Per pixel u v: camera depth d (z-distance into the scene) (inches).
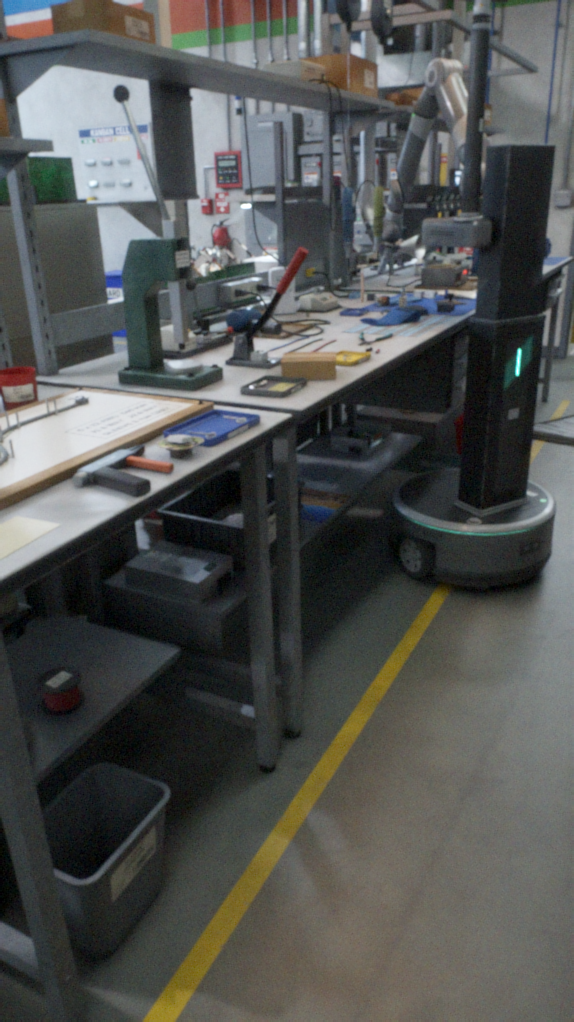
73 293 95.62
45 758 57.33
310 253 127.05
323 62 100.42
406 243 128.59
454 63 93.72
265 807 67.68
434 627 94.61
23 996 52.07
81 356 98.77
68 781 71.33
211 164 267.96
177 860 62.51
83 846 58.69
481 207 91.57
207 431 54.32
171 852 63.29
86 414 57.37
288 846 63.56
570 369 223.57
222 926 56.71
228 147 261.31
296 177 251.49
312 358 69.11
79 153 291.96
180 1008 51.02
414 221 170.04
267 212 118.11
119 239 298.21
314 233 127.15
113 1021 50.33
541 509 102.28
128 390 67.51
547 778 70.00
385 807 67.28
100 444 50.33
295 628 70.77
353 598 101.87
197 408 58.14
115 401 60.76
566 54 206.55
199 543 85.65
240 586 81.61
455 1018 49.91
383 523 124.39
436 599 100.97
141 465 47.39
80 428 53.94
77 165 294.45
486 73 81.46
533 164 86.07
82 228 95.15
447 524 98.95
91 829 59.38
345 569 109.71
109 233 299.37
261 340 87.86
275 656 89.67
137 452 49.43
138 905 56.54
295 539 67.49
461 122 92.15
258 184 255.84
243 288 100.29
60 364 95.64
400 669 86.56
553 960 53.47
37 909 44.11
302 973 53.13
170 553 83.81
